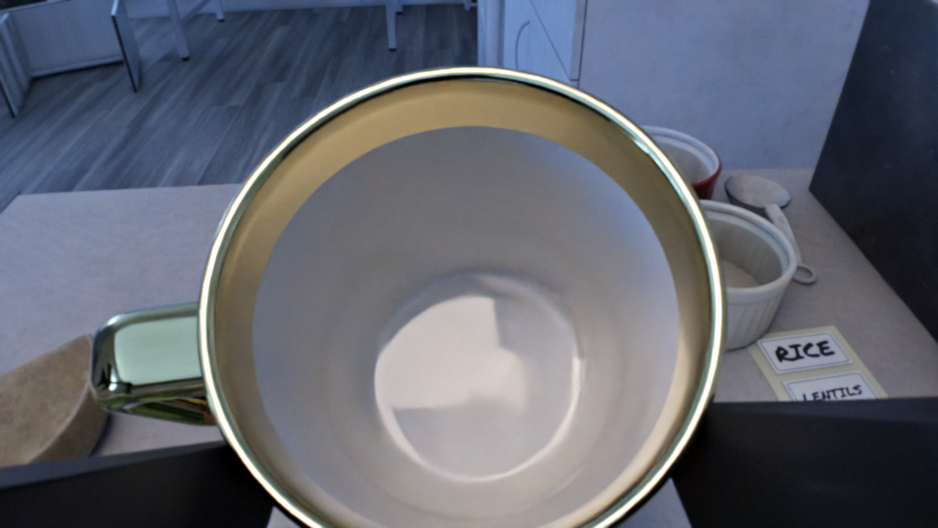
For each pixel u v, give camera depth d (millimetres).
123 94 2928
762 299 316
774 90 1180
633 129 102
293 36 3568
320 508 86
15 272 396
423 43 3441
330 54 3310
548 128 115
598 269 152
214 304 94
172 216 449
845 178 430
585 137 111
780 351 339
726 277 381
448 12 3928
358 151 117
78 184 2242
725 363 335
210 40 3549
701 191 402
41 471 56
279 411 110
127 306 370
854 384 319
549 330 176
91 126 2645
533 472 162
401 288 179
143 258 408
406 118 114
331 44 3442
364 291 169
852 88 414
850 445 51
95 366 103
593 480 117
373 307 175
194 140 2514
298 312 132
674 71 1146
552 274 175
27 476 51
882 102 383
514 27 1955
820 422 56
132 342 101
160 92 2933
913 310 363
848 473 51
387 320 177
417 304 179
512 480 161
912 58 351
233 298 100
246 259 103
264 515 100
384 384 172
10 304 370
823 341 345
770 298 319
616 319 154
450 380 172
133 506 62
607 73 1142
